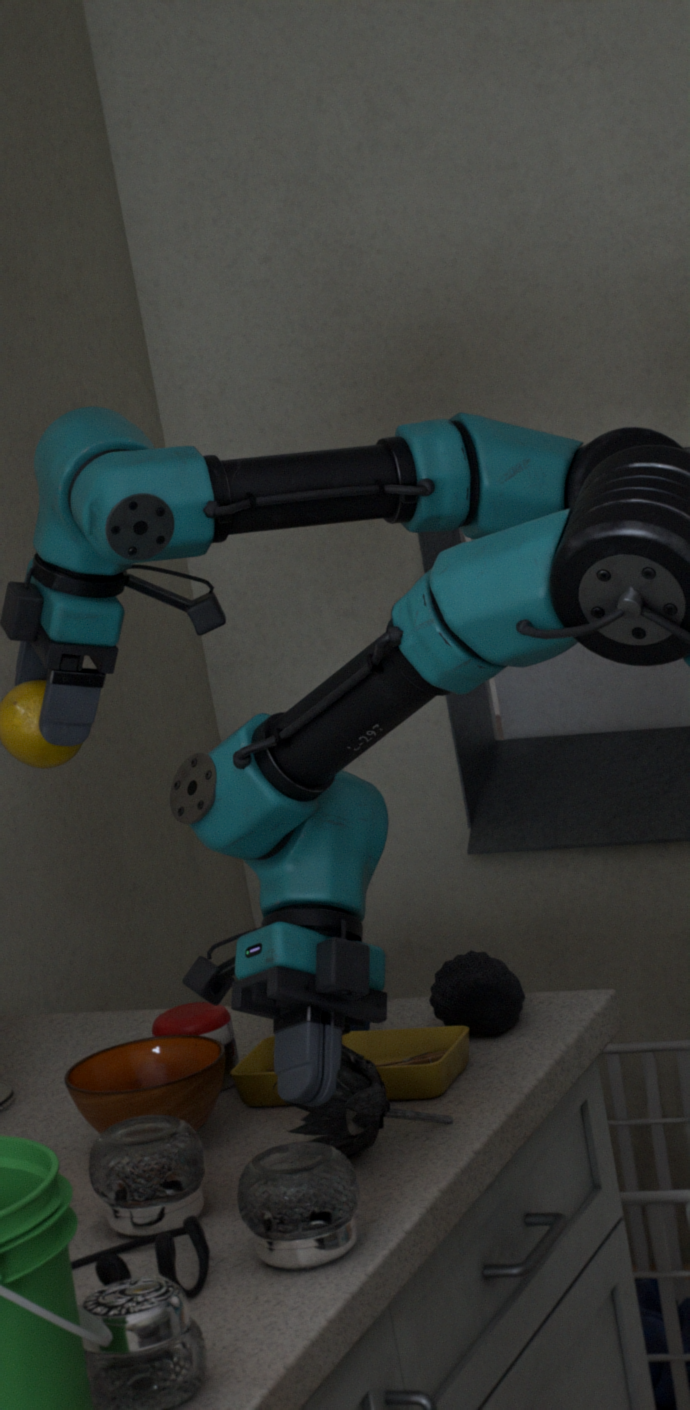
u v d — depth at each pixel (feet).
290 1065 8.298
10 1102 9.581
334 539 12.008
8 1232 6.906
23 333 11.281
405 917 12.275
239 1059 9.646
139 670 11.833
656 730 12.127
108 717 11.606
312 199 11.726
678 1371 10.572
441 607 7.811
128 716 11.735
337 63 11.577
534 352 11.594
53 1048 10.011
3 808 10.933
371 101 11.570
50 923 11.147
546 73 11.343
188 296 11.968
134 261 12.004
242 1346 7.777
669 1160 12.162
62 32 11.681
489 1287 8.984
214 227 11.872
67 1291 7.082
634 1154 12.202
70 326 11.574
